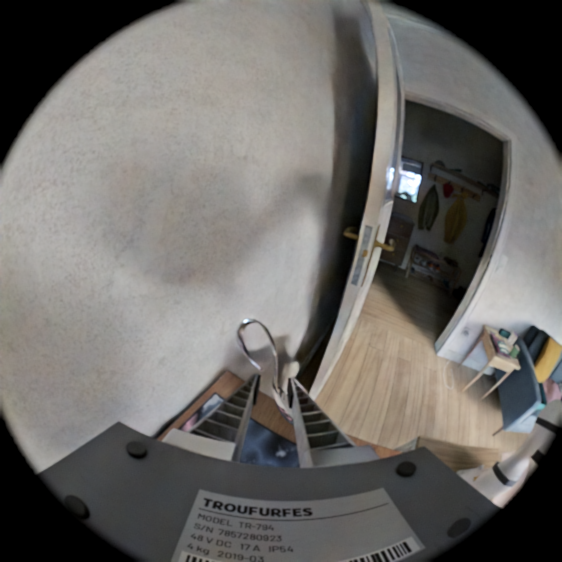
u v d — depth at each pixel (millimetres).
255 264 376
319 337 1455
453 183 1865
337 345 727
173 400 276
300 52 177
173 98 107
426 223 2397
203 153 182
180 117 130
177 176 170
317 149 414
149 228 168
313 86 274
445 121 1373
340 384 1240
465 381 1124
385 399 1117
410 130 1828
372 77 603
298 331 836
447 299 2293
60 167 52
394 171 854
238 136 211
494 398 857
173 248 206
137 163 122
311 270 697
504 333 854
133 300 176
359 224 1385
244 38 92
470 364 1236
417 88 556
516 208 547
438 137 1622
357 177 885
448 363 1331
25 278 50
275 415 310
